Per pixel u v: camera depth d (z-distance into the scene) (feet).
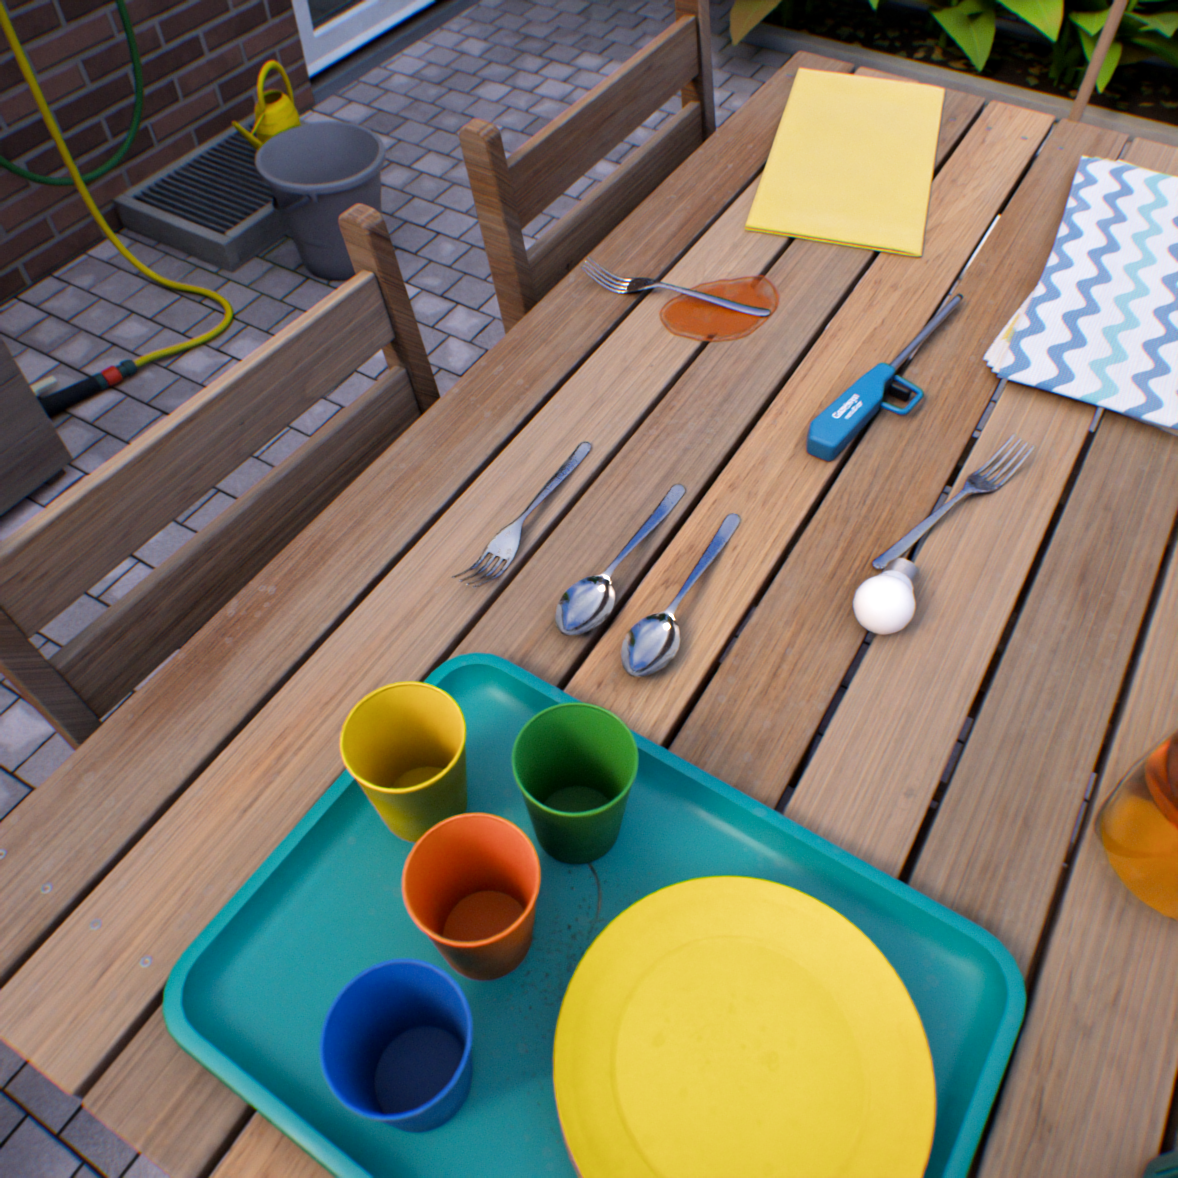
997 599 2.514
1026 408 2.951
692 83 4.099
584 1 10.349
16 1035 1.877
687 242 3.476
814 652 2.414
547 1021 1.884
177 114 7.797
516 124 8.787
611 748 2.006
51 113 6.923
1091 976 1.945
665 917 1.875
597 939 1.825
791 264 3.394
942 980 1.931
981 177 3.735
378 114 8.894
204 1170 1.757
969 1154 1.694
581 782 2.157
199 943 1.911
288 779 2.204
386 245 2.824
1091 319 3.144
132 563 5.714
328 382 2.839
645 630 2.426
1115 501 2.721
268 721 2.294
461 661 2.310
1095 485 2.758
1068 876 2.093
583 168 3.558
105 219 7.632
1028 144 3.883
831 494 2.736
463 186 8.188
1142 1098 1.813
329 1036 1.590
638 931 1.857
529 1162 1.741
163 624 2.635
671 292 3.297
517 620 2.472
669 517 2.683
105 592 5.583
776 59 9.552
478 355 6.847
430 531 2.651
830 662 2.396
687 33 3.877
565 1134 1.631
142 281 7.364
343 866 2.071
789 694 2.341
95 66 7.058
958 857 2.095
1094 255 3.347
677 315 3.221
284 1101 1.749
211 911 2.022
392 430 3.131
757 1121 1.689
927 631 2.453
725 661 2.398
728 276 3.351
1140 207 3.543
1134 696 2.338
